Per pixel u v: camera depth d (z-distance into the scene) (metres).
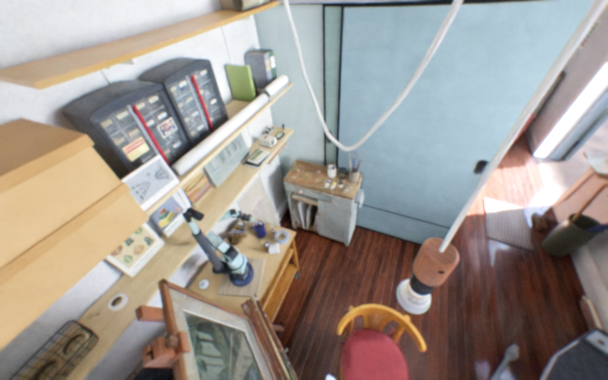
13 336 0.684
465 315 2.112
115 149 0.943
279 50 1.884
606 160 2.177
